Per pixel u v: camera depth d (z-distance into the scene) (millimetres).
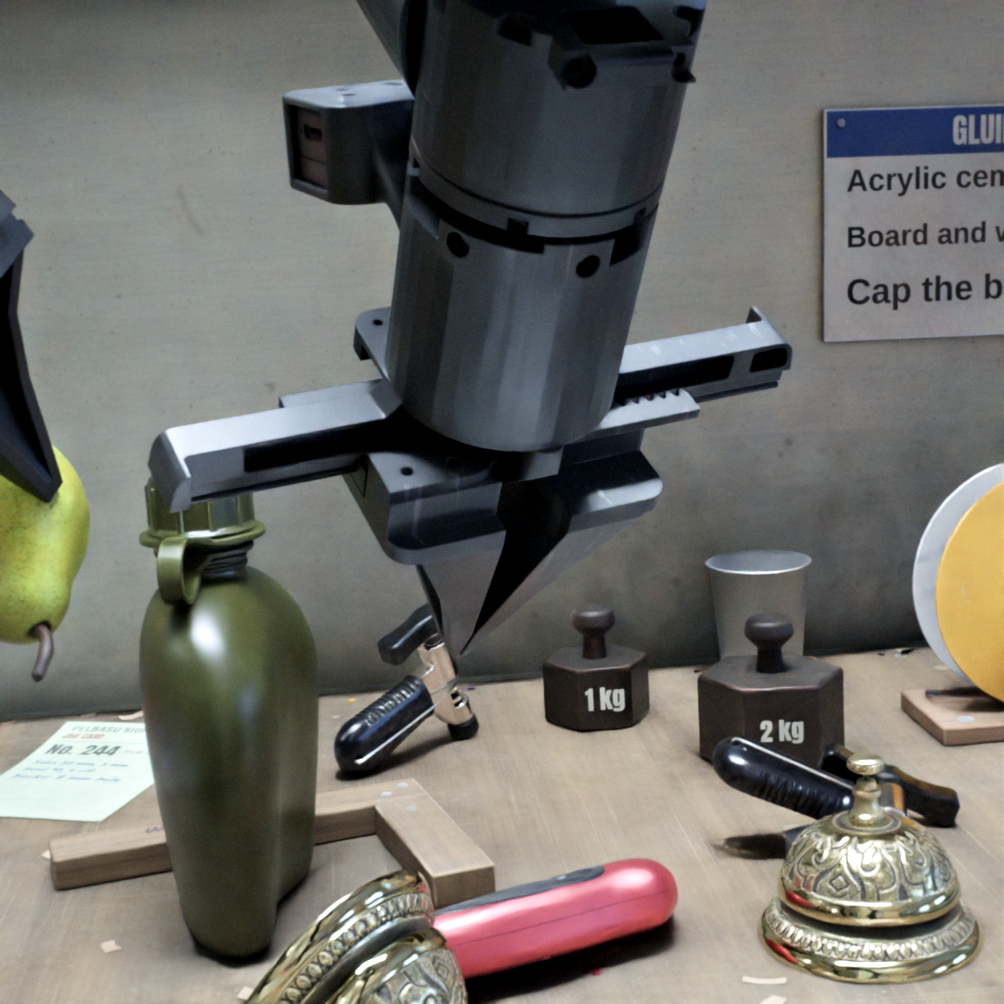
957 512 1023
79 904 839
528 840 890
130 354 1143
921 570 1028
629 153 345
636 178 352
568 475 425
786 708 959
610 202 352
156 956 775
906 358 1195
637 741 1040
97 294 1134
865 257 1174
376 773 1009
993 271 1185
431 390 389
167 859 872
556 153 340
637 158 348
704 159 1157
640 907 738
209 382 1151
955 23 1157
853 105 1160
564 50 319
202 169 1126
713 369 448
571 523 416
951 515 1023
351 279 1148
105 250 1129
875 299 1180
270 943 782
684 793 946
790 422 1195
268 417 395
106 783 1017
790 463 1200
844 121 1155
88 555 1164
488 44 329
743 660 1017
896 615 1227
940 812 871
